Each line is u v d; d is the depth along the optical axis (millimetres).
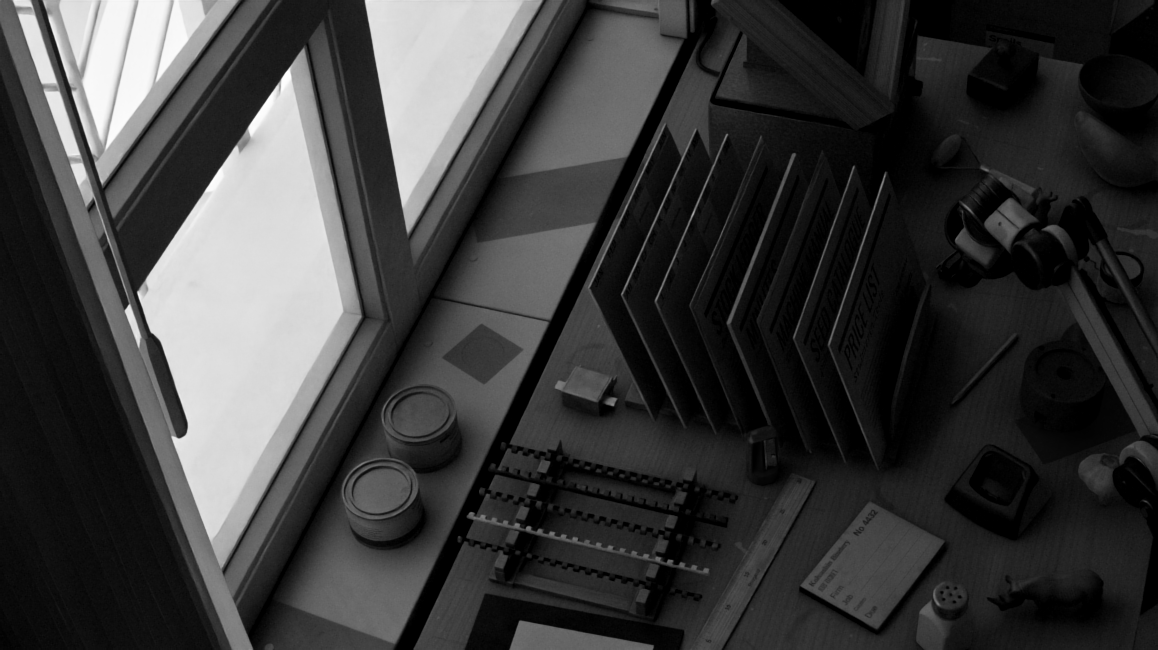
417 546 2193
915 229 2497
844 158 2481
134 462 1253
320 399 2256
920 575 2109
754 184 2279
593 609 2116
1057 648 2033
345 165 2162
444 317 2445
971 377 2312
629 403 2312
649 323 2192
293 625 2127
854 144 2457
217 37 1829
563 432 2298
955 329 2369
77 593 1231
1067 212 1948
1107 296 2378
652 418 2280
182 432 1423
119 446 1245
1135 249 2444
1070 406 2175
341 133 2126
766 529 2172
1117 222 2481
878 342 2218
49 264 1113
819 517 2182
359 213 2218
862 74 2433
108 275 1183
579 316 2429
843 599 2090
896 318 2277
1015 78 2638
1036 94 2670
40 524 1183
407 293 2393
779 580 2125
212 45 1821
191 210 1808
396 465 2206
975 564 2120
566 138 2669
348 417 2285
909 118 2651
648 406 2267
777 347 2140
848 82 2331
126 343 1238
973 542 2141
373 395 2350
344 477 2272
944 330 2369
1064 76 2694
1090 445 2225
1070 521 2150
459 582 2154
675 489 2189
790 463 2240
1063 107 2648
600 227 2566
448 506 2231
